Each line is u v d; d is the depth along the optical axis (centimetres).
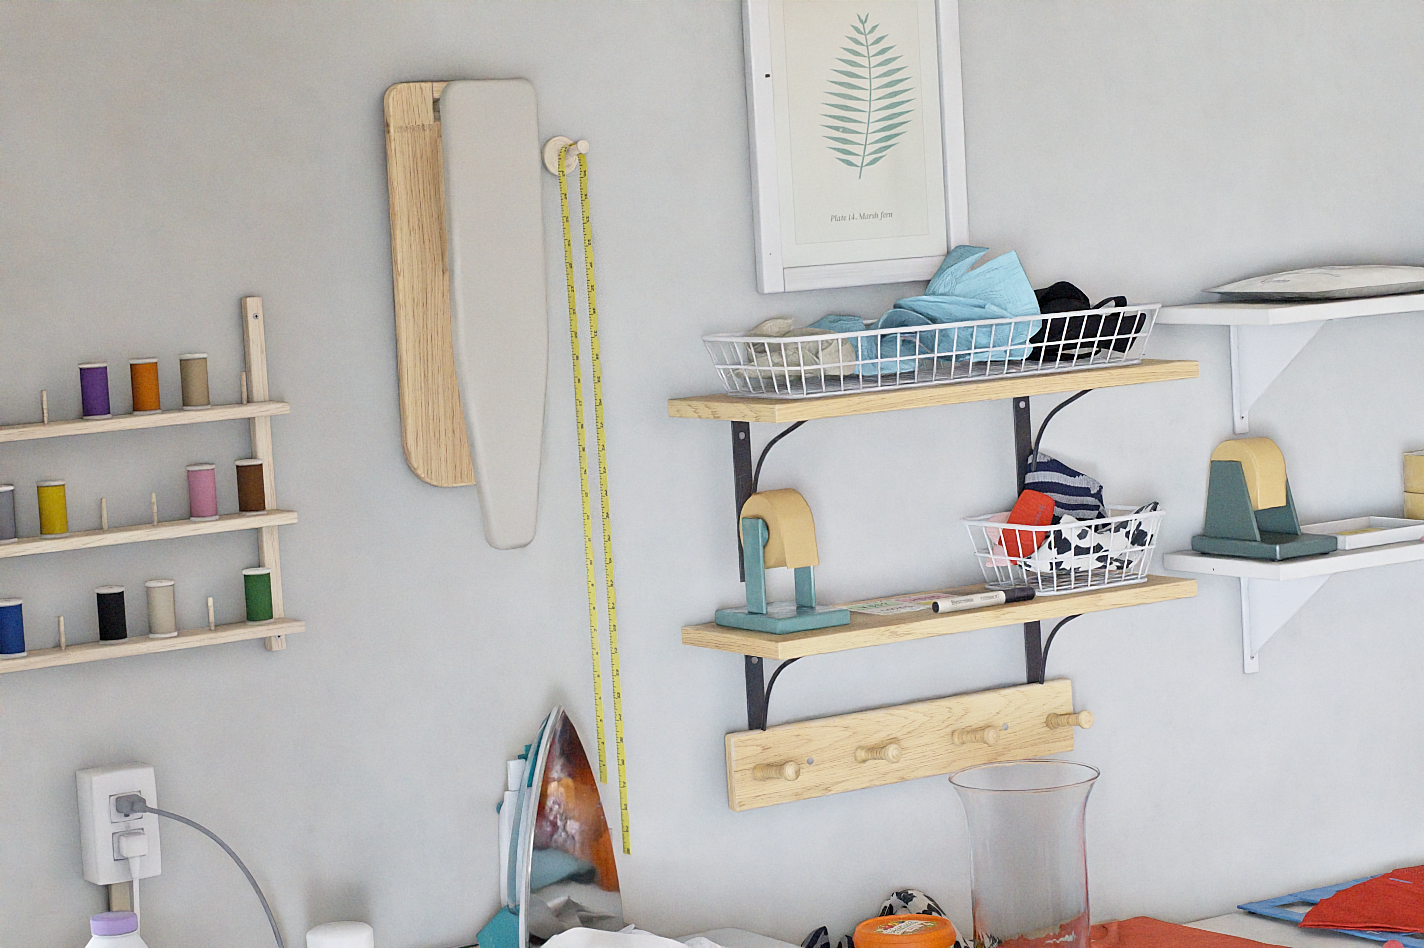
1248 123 433.7
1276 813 442.0
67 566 349.3
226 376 358.0
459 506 373.9
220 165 356.4
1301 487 441.7
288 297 361.4
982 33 409.9
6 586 345.8
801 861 401.3
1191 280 429.8
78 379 349.0
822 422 399.9
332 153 363.4
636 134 384.0
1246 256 434.6
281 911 364.5
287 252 361.1
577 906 360.8
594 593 379.0
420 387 368.4
